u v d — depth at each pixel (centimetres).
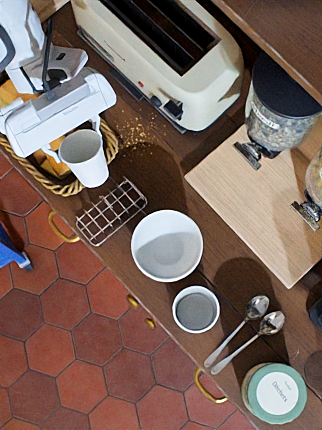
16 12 102.7
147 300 139.0
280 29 86.1
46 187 137.9
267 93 101.5
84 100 116.0
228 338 136.3
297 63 85.1
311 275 139.8
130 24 138.7
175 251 137.7
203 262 140.6
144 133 146.4
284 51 85.5
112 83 148.9
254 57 145.5
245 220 140.0
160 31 131.6
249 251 140.9
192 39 137.9
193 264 132.7
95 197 143.6
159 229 137.7
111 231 142.1
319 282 139.5
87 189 144.0
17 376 224.0
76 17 143.8
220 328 137.7
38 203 236.2
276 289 139.3
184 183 144.1
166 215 135.2
